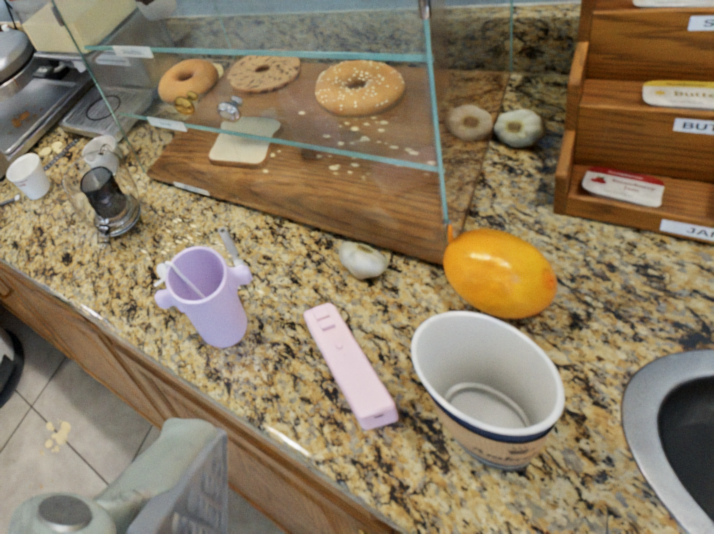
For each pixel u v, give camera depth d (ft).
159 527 0.227
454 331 1.388
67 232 2.787
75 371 5.358
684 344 1.412
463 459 1.399
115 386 4.078
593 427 1.353
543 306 1.485
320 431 1.574
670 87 1.671
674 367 1.379
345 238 2.047
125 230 2.503
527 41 2.238
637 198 1.655
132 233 2.568
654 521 1.205
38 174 3.077
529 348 1.258
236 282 1.808
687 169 1.669
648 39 1.696
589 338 1.495
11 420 5.237
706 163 1.626
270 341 1.848
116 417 4.796
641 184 1.684
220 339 1.861
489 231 1.597
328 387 1.657
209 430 0.333
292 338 1.824
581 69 1.719
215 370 1.849
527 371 1.301
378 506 1.396
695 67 1.675
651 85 1.703
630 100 1.744
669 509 1.206
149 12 2.225
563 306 1.578
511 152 2.052
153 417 3.868
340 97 1.885
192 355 1.929
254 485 2.876
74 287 2.448
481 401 1.458
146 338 2.067
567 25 2.108
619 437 1.323
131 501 0.243
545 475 1.319
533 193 1.886
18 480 4.737
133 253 2.459
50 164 3.406
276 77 2.173
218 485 0.313
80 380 5.252
